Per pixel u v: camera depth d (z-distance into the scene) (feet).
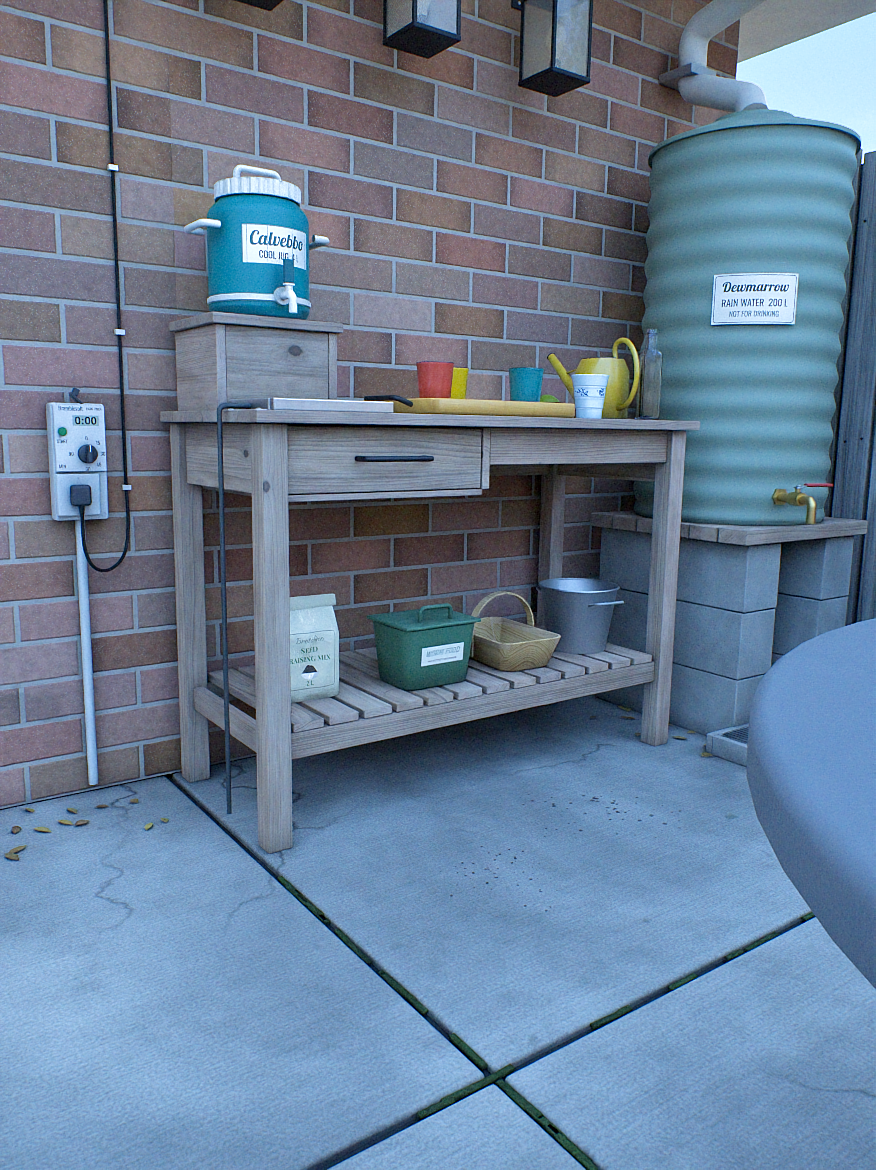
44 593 6.120
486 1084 3.652
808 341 7.394
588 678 7.054
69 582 6.204
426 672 6.333
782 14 9.650
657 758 7.301
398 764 7.086
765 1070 3.738
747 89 7.856
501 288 7.969
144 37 5.976
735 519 7.611
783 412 7.453
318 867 5.407
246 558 6.938
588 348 8.672
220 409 5.322
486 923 4.821
